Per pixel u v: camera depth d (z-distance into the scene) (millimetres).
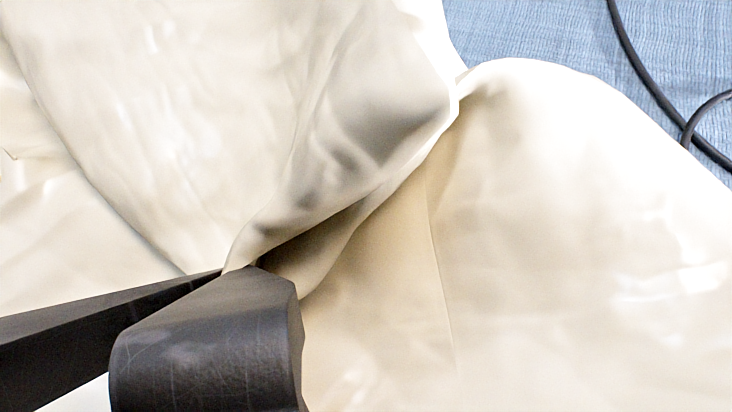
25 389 62
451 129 129
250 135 135
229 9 148
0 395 58
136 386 52
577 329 117
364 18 96
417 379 129
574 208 117
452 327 129
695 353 104
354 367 136
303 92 120
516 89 116
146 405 52
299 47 127
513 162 119
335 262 136
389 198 132
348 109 87
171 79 140
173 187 133
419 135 82
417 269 130
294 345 56
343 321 139
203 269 133
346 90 88
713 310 107
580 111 115
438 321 130
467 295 128
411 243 130
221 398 51
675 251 114
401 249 131
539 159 117
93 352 74
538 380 116
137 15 146
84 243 142
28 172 145
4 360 59
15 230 143
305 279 125
